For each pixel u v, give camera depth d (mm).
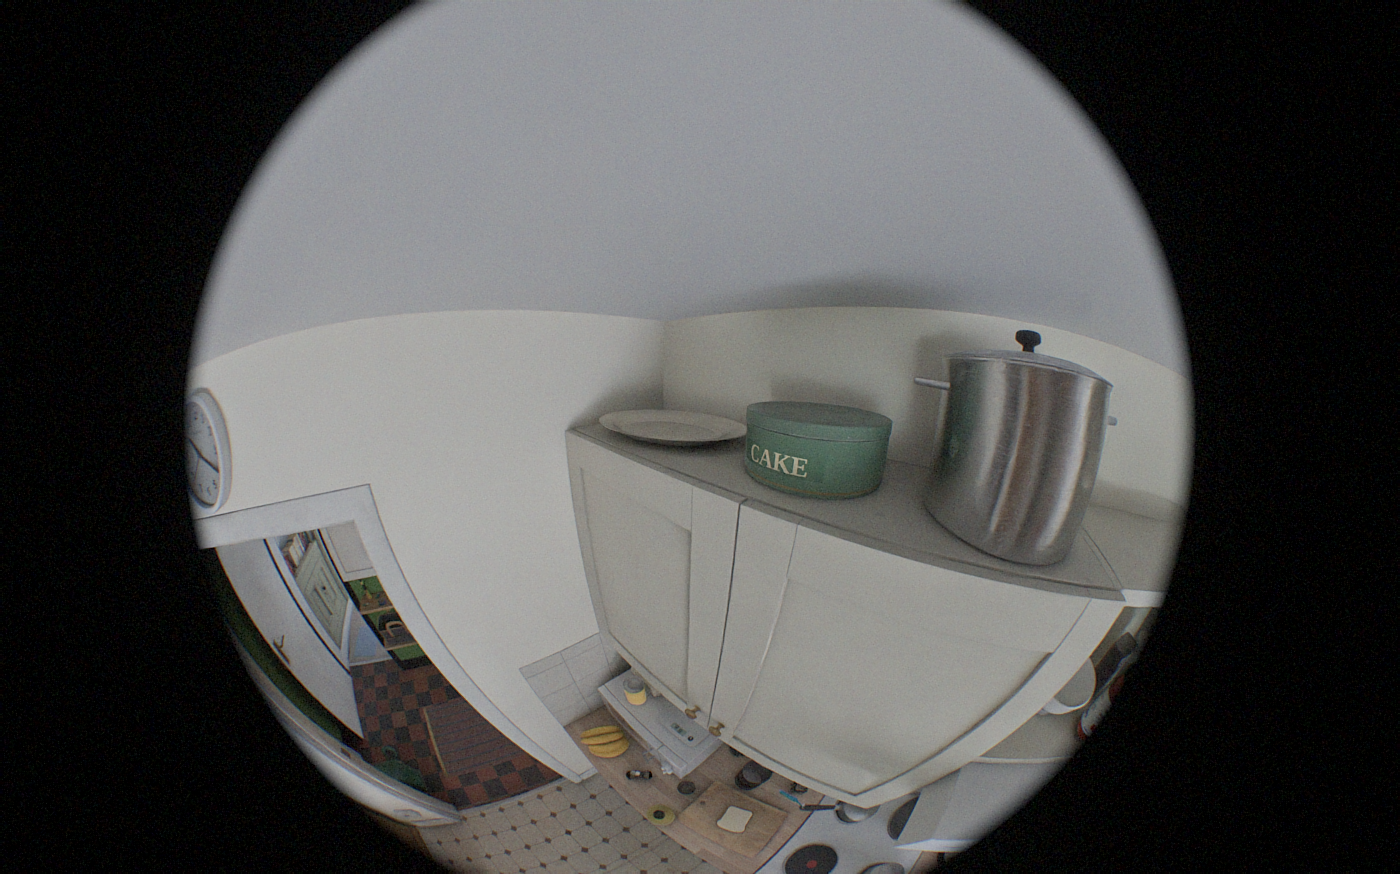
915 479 343
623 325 707
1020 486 131
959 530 188
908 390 405
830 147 92
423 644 355
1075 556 81
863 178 110
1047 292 118
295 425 172
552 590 653
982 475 170
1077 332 138
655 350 797
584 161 113
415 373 375
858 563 218
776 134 91
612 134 93
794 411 380
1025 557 117
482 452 502
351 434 282
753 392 634
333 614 783
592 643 760
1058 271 78
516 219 165
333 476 249
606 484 538
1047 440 108
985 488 165
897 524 236
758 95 65
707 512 346
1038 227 58
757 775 498
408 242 135
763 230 213
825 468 299
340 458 263
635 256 287
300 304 99
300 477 181
